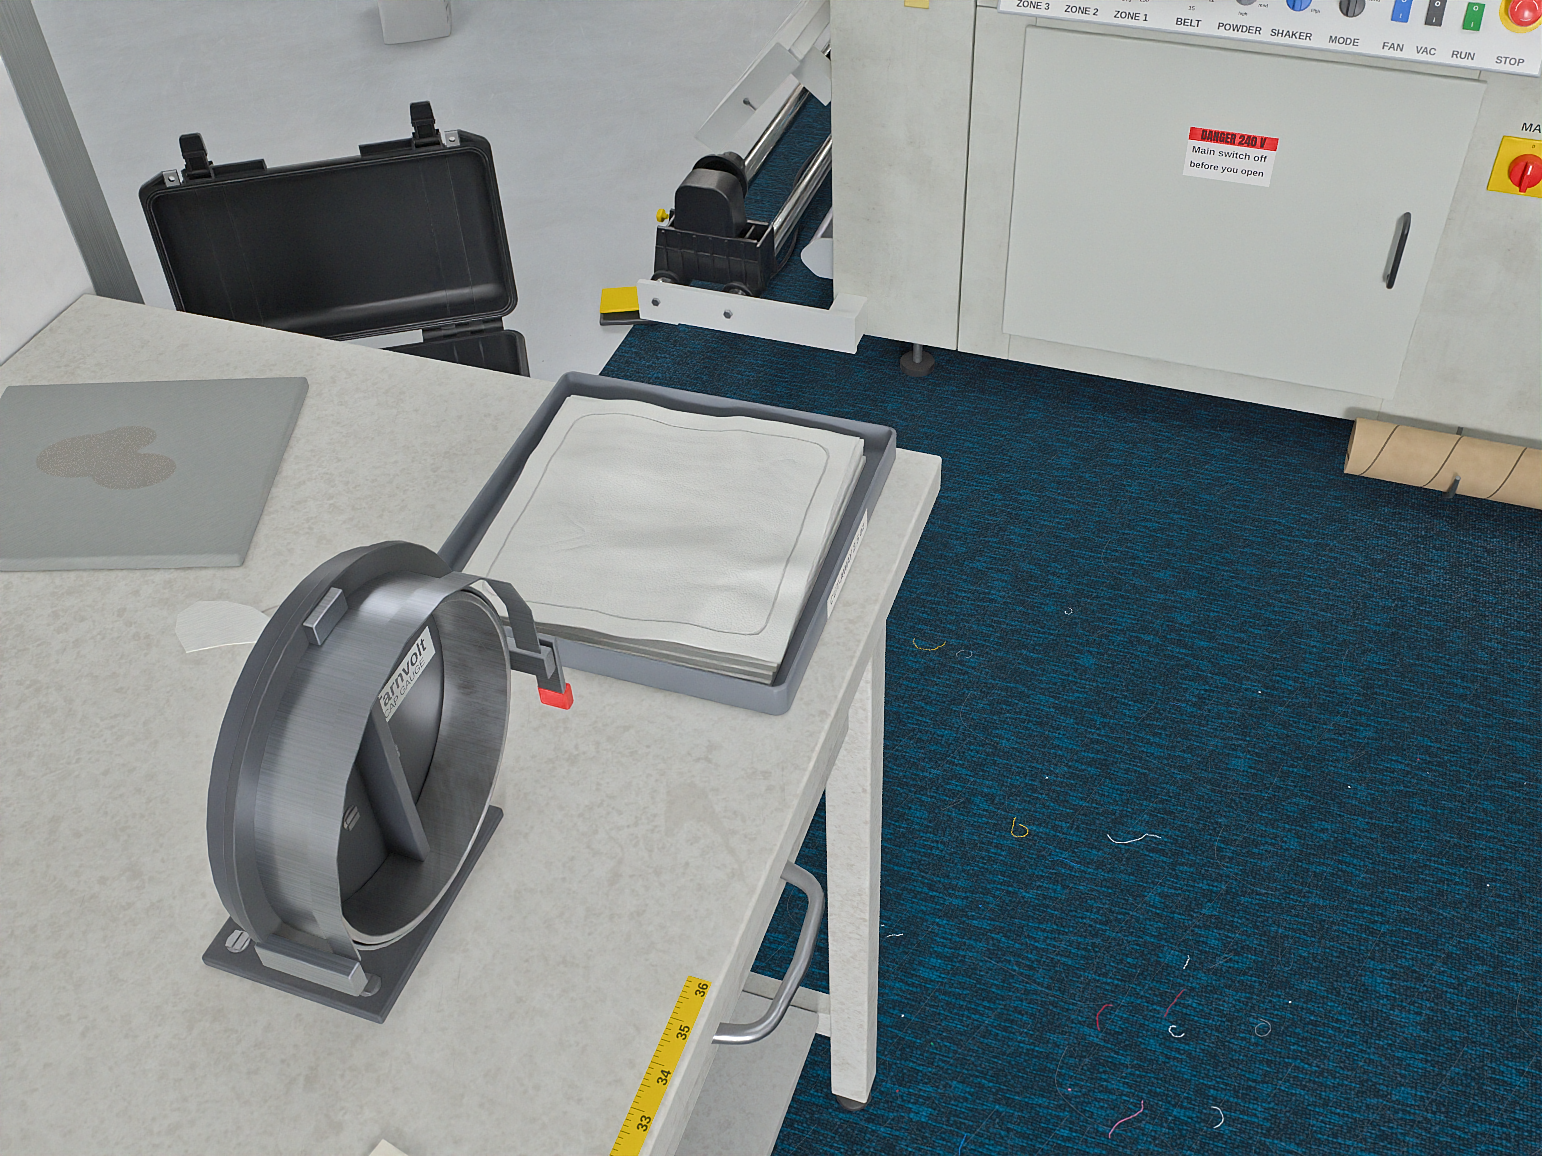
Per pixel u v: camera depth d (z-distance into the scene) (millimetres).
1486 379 2196
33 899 828
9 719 925
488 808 851
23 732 917
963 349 2486
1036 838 1912
